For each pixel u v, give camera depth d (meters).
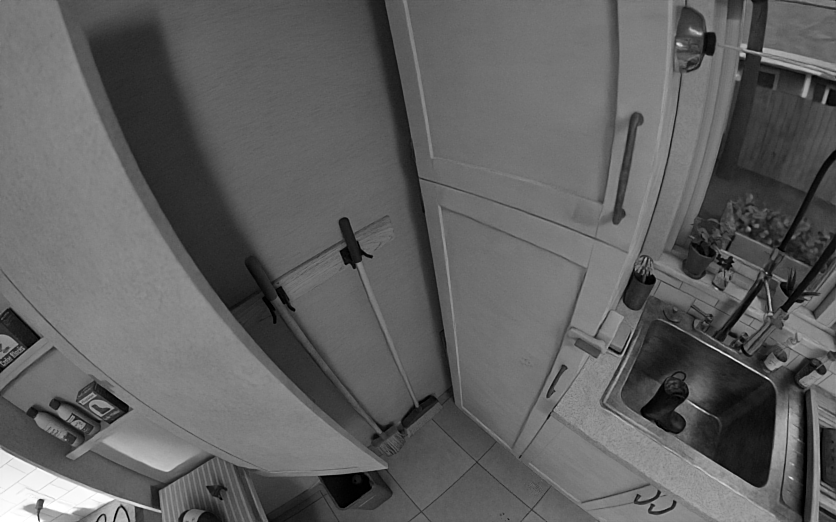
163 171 0.394
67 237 0.147
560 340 0.535
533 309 0.564
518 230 0.483
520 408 0.845
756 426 0.371
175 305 0.217
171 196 0.422
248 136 0.485
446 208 0.636
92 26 0.192
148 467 0.502
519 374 0.742
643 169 0.255
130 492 0.397
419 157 0.602
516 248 0.520
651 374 0.814
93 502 0.360
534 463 1.007
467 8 0.316
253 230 0.572
